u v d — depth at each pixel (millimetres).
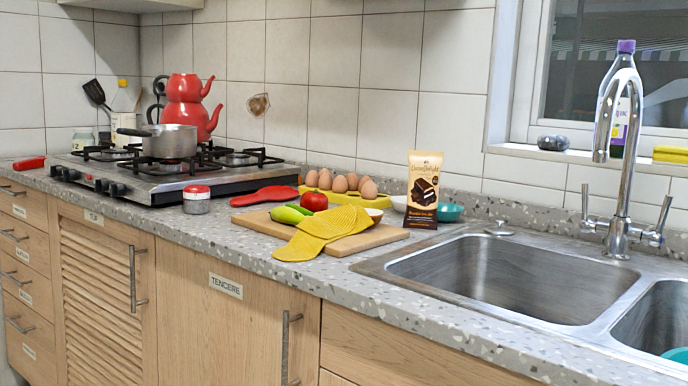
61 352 1760
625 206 1071
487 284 1228
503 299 1206
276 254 1020
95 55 2178
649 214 1138
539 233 1262
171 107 1764
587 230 1121
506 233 1220
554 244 1169
